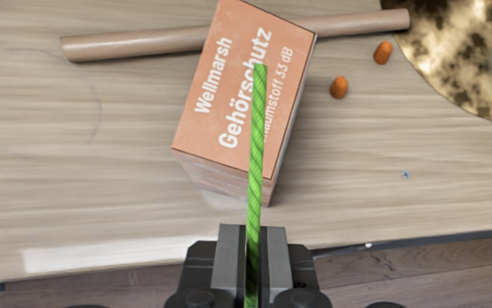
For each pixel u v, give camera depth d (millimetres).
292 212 353
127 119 312
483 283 1427
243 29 240
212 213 331
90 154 303
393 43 388
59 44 298
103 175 306
